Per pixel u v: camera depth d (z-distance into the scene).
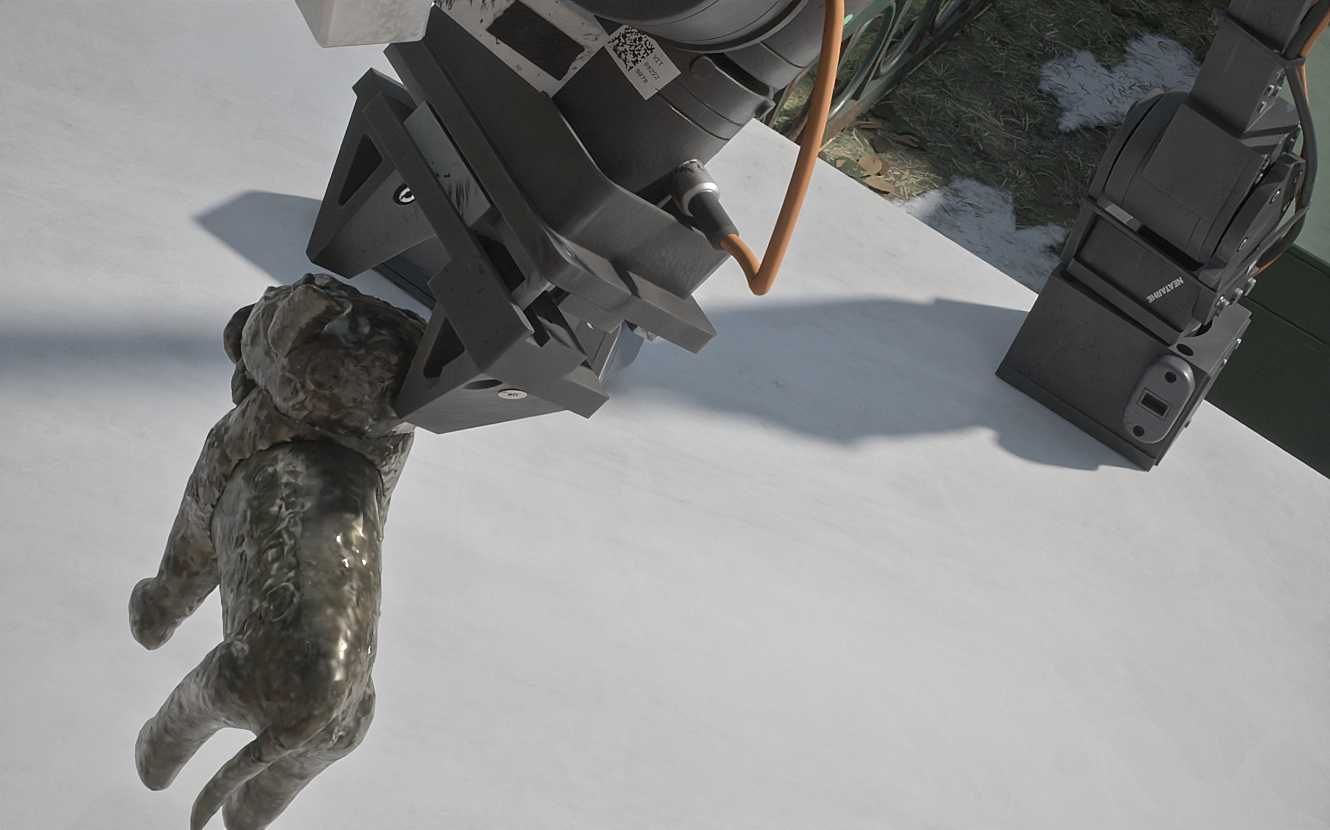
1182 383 1.321
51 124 1.242
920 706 1.145
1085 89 3.558
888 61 3.235
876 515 1.243
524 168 0.645
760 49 0.644
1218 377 2.602
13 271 1.145
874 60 3.116
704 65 0.642
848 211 1.455
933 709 1.147
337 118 1.337
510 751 1.030
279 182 1.274
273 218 1.249
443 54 0.669
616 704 1.074
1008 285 1.458
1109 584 1.270
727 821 1.045
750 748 1.083
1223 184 1.248
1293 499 1.396
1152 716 1.201
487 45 0.628
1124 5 3.858
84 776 0.938
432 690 1.041
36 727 0.947
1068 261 1.349
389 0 0.563
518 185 0.642
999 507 1.286
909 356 1.362
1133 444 1.361
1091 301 1.339
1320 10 1.163
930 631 1.189
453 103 0.658
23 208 1.183
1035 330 1.360
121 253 1.184
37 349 1.111
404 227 0.718
